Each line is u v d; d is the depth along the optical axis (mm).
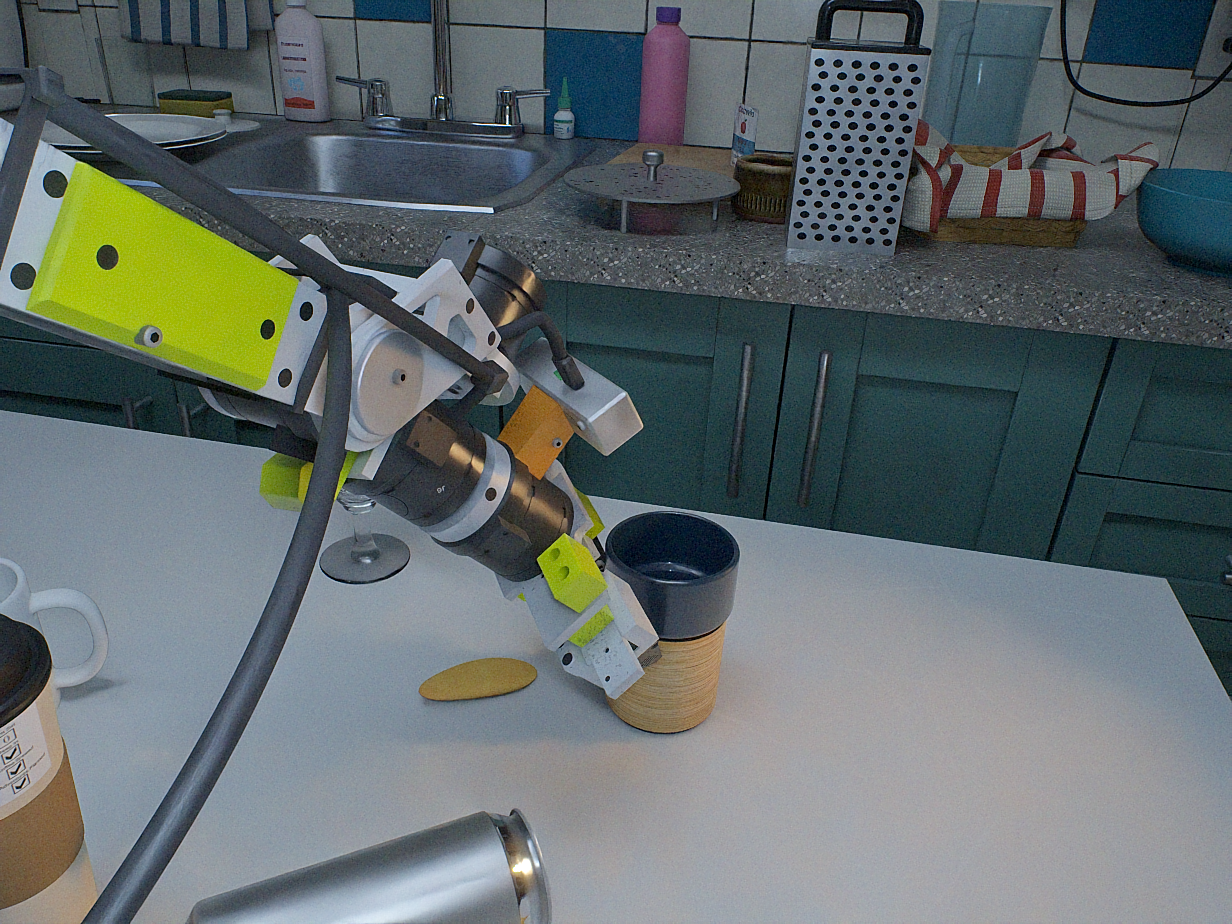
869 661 669
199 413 1080
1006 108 1293
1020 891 503
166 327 260
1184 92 1241
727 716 614
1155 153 909
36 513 795
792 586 747
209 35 1398
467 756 573
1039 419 907
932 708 628
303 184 1369
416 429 408
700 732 600
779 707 623
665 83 1266
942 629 705
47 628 663
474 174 1350
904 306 856
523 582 494
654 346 951
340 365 270
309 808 533
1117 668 672
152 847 164
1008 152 1073
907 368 910
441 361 388
